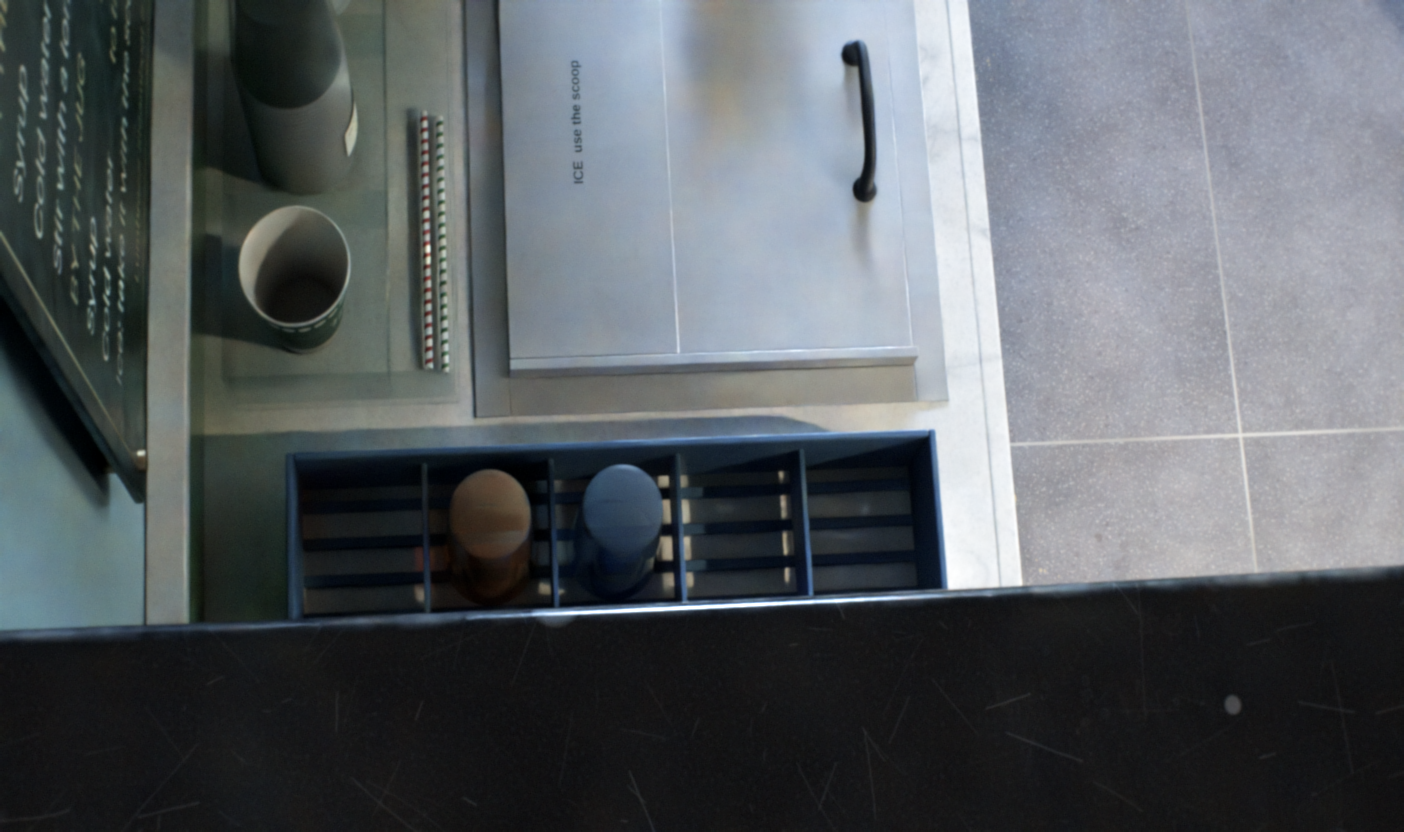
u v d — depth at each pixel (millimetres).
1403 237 2702
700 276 1635
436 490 1586
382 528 1574
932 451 1545
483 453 1510
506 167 1630
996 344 1662
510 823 506
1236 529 2577
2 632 505
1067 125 2689
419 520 1578
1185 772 526
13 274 896
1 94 878
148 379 1412
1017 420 2582
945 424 1641
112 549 1261
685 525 1591
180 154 1454
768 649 523
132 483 1207
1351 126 2735
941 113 1707
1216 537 2572
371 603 1559
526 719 512
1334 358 2649
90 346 1080
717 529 1593
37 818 494
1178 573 2555
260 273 1551
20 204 913
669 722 516
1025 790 521
